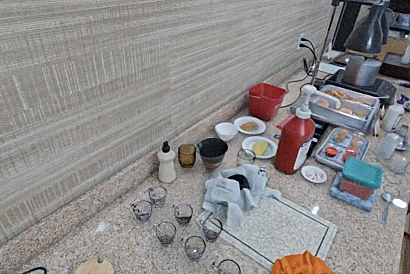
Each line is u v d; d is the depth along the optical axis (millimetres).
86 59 699
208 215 933
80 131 766
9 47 554
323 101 1623
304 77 2074
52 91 659
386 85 1833
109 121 837
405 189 1098
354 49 1280
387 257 840
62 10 609
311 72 2173
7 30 540
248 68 1483
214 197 937
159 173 1044
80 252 801
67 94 693
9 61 563
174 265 783
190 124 1220
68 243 823
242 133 1379
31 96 624
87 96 742
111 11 705
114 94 814
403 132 1440
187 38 985
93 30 685
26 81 604
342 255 837
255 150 1238
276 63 1793
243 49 1356
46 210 774
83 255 793
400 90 1959
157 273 761
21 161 662
